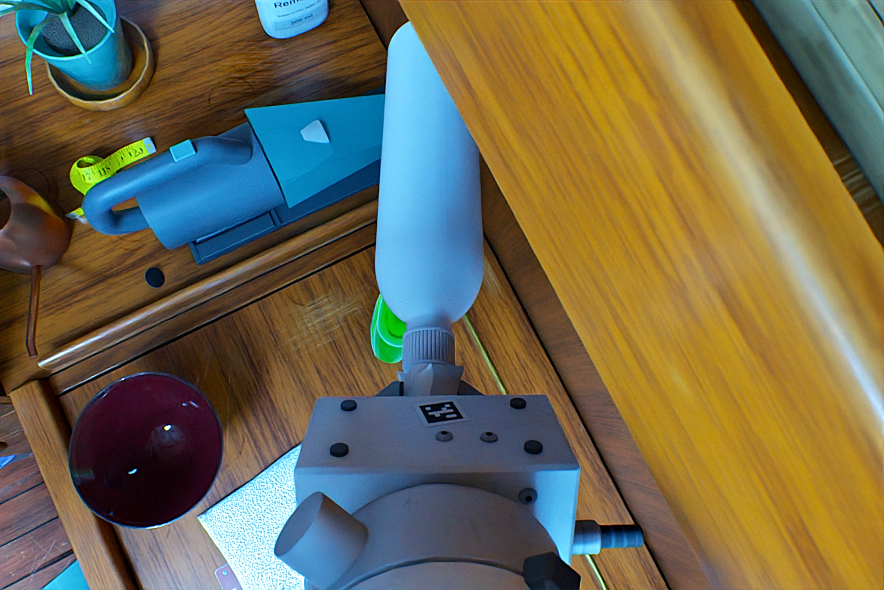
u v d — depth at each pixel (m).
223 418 0.674
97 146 0.712
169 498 0.585
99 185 0.548
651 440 0.111
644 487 0.636
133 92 0.711
